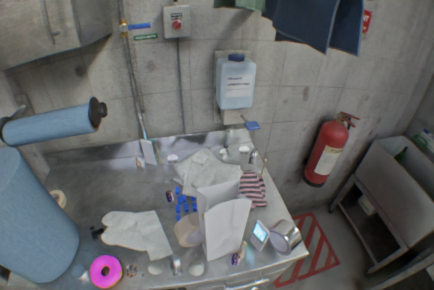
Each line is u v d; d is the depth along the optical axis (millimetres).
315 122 1043
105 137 829
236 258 536
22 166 369
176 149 946
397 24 693
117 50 607
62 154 804
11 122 471
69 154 815
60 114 501
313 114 1001
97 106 537
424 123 1126
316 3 317
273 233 606
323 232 1566
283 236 529
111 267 498
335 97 952
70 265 507
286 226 550
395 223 1009
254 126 688
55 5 266
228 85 682
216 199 470
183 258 571
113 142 857
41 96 620
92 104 516
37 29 282
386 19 674
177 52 645
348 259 1361
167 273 532
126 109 769
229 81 672
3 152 380
